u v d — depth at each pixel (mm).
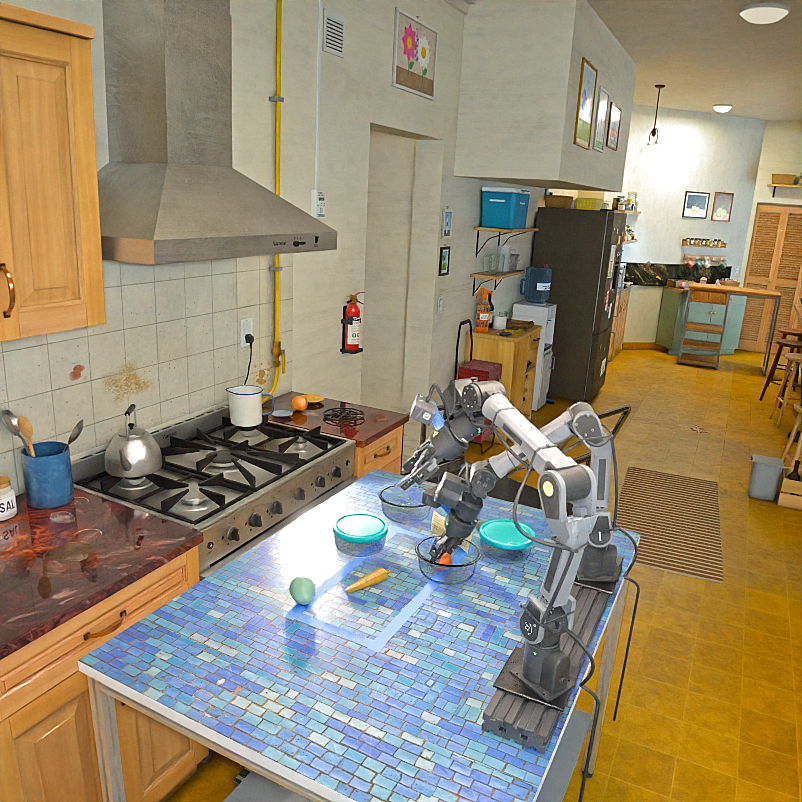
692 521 4183
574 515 1210
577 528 1162
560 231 6266
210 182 2144
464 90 4434
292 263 3142
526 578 1754
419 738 1210
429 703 1298
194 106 2106
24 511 1973
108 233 1833
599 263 6174
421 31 3836
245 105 2682
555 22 4082
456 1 4120
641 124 8382
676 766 2309
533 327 5636
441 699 1310
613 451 1562
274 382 3129
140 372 2437
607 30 4817
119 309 2304
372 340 5019
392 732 1221
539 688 1277
